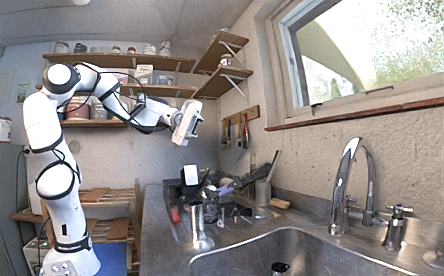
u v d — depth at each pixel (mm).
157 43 1212
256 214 585
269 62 828
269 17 797
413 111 227
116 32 975
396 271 152
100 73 453
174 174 1214
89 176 957
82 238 360
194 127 712
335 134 447
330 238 333
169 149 1213
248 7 849
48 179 276
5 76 662
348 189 396
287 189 646
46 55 689
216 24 1032
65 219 324
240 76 898
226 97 1194
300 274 372
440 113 167
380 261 192
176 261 310
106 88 492
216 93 1203
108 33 958
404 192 242
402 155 256
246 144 884
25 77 753
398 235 201
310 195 532
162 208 658
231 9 878
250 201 729
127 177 1072
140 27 977
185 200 794
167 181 1087
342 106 486
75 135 934
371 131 336
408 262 150
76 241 338
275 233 435
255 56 836
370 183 292
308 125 551
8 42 617
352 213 329
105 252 475
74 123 789
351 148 228
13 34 580
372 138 334
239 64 1002
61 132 378
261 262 403
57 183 288
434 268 98
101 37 987
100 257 438
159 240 399
